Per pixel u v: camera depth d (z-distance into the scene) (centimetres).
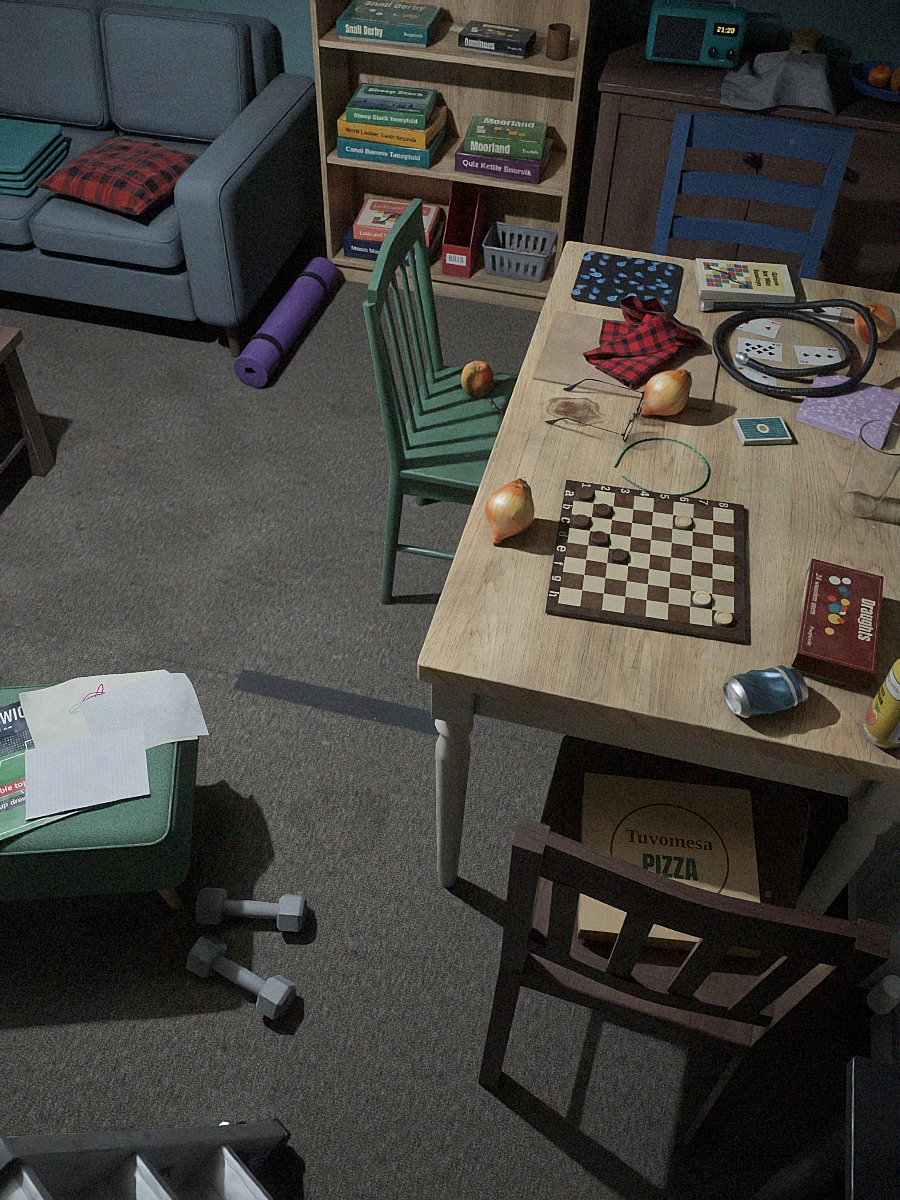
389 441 214.2
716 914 106.8
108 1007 186.9
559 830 163.2
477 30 289.3
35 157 299.2
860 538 166.0
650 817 160.5
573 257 222.0
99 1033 183.7
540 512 167.9
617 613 152.7
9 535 267.0
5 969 190.9
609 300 210.7
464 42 288.3
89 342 325.3
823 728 140.7
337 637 247.1
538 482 172.8
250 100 317.1
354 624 249.9
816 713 142.4
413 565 263.6
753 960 149.7
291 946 195.7
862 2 277.0
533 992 191.1
